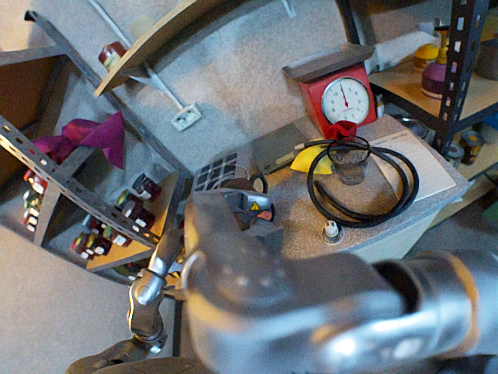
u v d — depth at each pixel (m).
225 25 0.393
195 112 0.577
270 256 0.076
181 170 0.739
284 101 0.600
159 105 0.563
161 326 0.237
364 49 0.323
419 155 0.293
